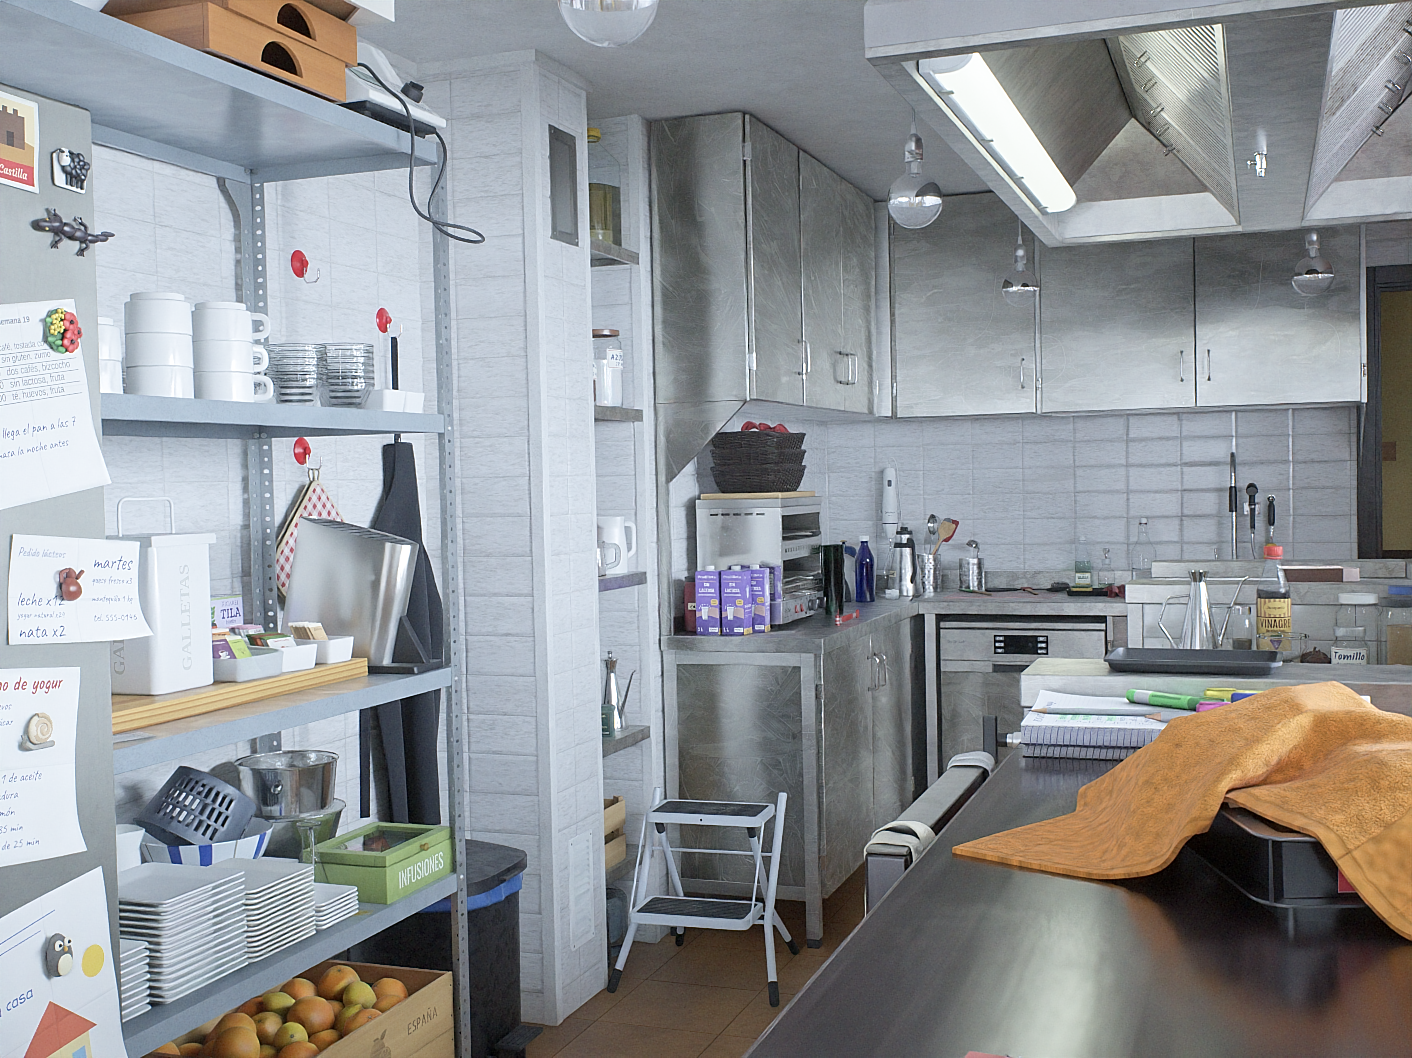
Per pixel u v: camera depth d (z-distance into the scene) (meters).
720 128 4.478
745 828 4.553
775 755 4.511
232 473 3.220
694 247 4.521
